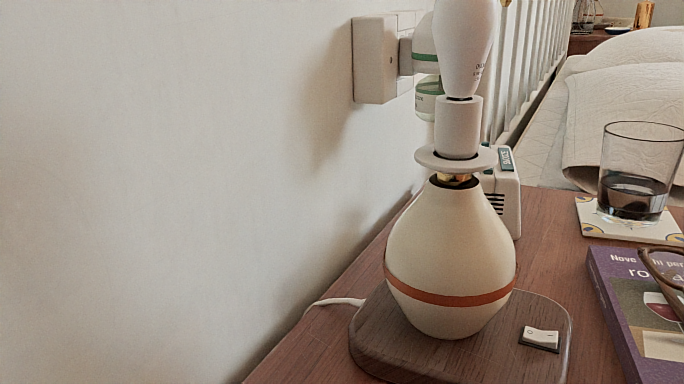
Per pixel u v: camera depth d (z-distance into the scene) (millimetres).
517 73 1382
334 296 421
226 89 307
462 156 295
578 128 821
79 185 227
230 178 324
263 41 333
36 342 220
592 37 2161
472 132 290
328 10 403
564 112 1192
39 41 201
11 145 198
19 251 207
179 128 277
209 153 302
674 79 872
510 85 991
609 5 2921
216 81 298
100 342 251
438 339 333
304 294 443
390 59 452
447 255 296
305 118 397
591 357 343
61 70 211
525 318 350
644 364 309
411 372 312
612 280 395
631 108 800
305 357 353
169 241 284
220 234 324
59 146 216
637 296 375
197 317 316
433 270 298
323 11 396
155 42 253
